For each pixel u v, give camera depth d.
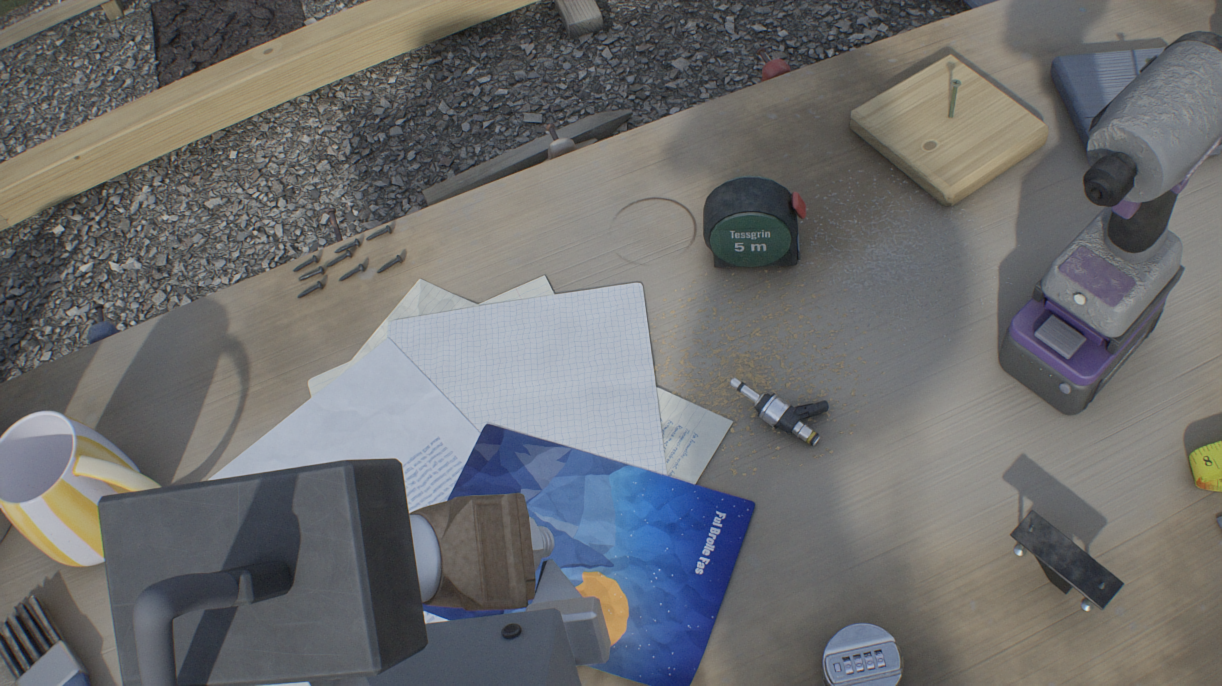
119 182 2.191
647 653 0.650
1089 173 0.535
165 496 0.218
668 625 0.660
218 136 2.217
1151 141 0.518
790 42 2.136
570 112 2.098
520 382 0.779
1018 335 0.692
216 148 2.205
